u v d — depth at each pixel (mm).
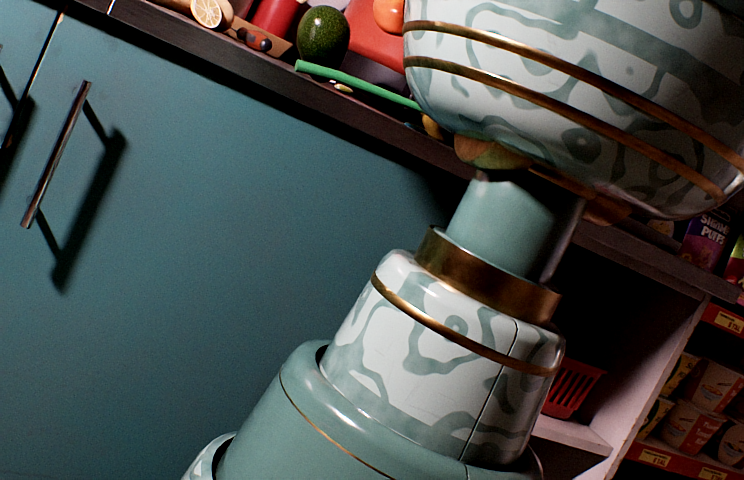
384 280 724
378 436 662
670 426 1925
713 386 1891
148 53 959
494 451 698
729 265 2133
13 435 1035
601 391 1542
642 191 646
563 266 1733
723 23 577
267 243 1083
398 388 685
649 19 575
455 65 642
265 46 1199
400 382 685
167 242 1034
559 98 604
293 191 1075
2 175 940
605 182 646
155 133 989
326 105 1035
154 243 1029
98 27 931
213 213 1045
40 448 1053
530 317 710
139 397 1082
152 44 958
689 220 2068
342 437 669
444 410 678
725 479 1948
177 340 1078
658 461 1841
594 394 1553
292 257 1102
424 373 680
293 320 1130
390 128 1076
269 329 1121
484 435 689
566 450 1563
